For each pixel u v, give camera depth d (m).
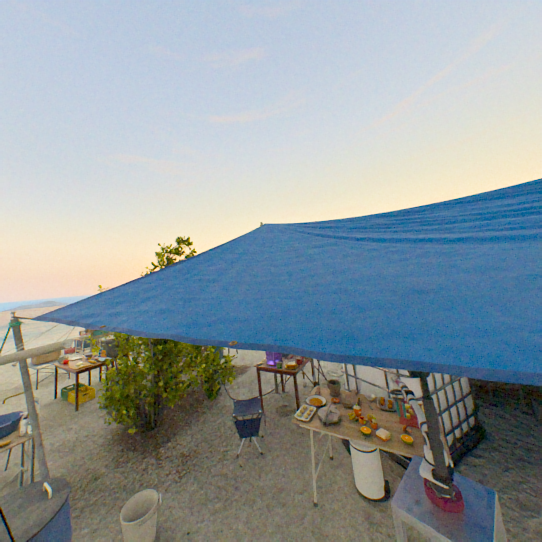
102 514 2.015
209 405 3.730
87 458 2.760
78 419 3.712
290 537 1.682
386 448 1.608
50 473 2.575
